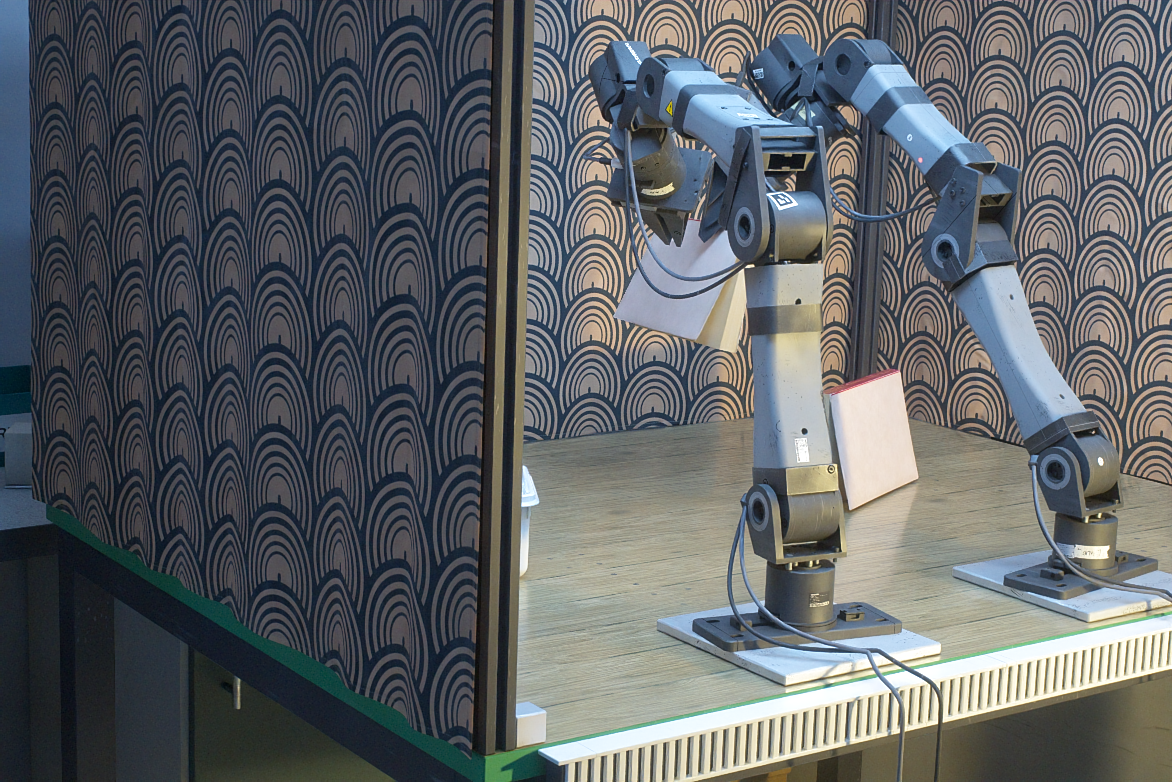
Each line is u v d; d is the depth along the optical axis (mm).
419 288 1616
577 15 2702
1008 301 2174
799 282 1897
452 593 1613
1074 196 2740
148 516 2096
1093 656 1970
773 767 1806
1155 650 2021
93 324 2191
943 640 1950
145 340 2070
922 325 2998
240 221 1879
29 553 2481
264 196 1822
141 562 2161
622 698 1757
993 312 2163
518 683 1787
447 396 1591
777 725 1745
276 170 1802
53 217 2267
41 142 2273
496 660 1602
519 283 1554
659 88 2058
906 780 3437
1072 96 2732
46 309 2304
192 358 1984
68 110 2206
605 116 2173
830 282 3035
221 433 1960
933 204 2959
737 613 1869
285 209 1796
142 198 2061
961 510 2467
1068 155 2745
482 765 1614
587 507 2422
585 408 2825
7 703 3125
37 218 2302
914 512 2449
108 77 2096
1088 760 3116
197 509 2003
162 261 2027
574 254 2766
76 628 2374
